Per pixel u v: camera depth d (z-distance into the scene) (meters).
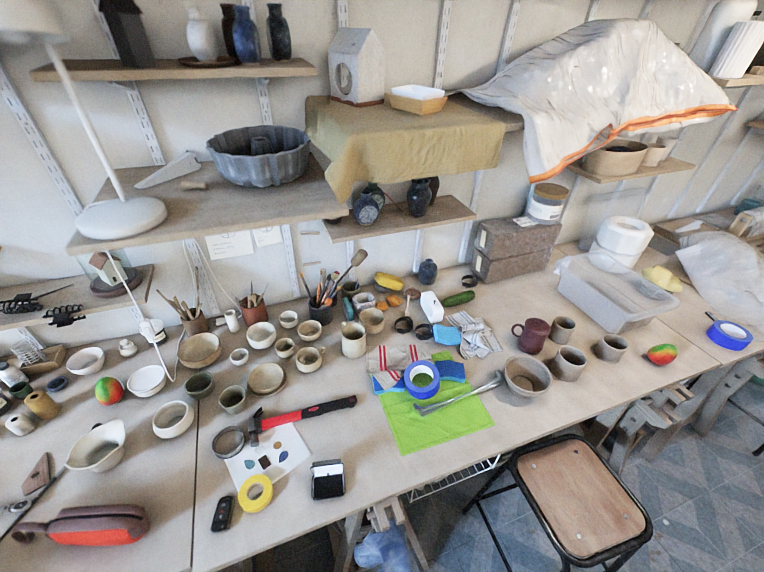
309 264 1.383
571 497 1.129
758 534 1.585
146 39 0.734
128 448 0.980
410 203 1.226
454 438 1.020
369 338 1.322
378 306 1.434
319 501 0.884
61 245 1.058
